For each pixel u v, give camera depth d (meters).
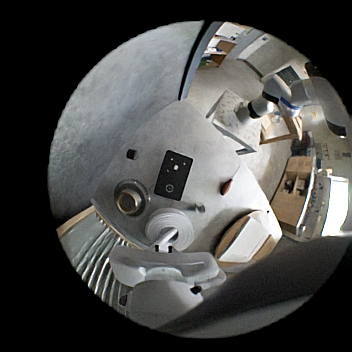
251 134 0.576
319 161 1.389
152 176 0.280
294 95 0.146
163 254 0.133
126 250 0.099
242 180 0.409
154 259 0.110
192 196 0.334
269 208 0.523
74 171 0.063
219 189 0.370
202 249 0.369
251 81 1.521
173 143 0.295
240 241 0.369
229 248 0.349
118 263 0.055
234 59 1.219
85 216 0.113
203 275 0.096
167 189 0.282
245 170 0.411
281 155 1.986
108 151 0.172
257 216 0.417
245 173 0.412
